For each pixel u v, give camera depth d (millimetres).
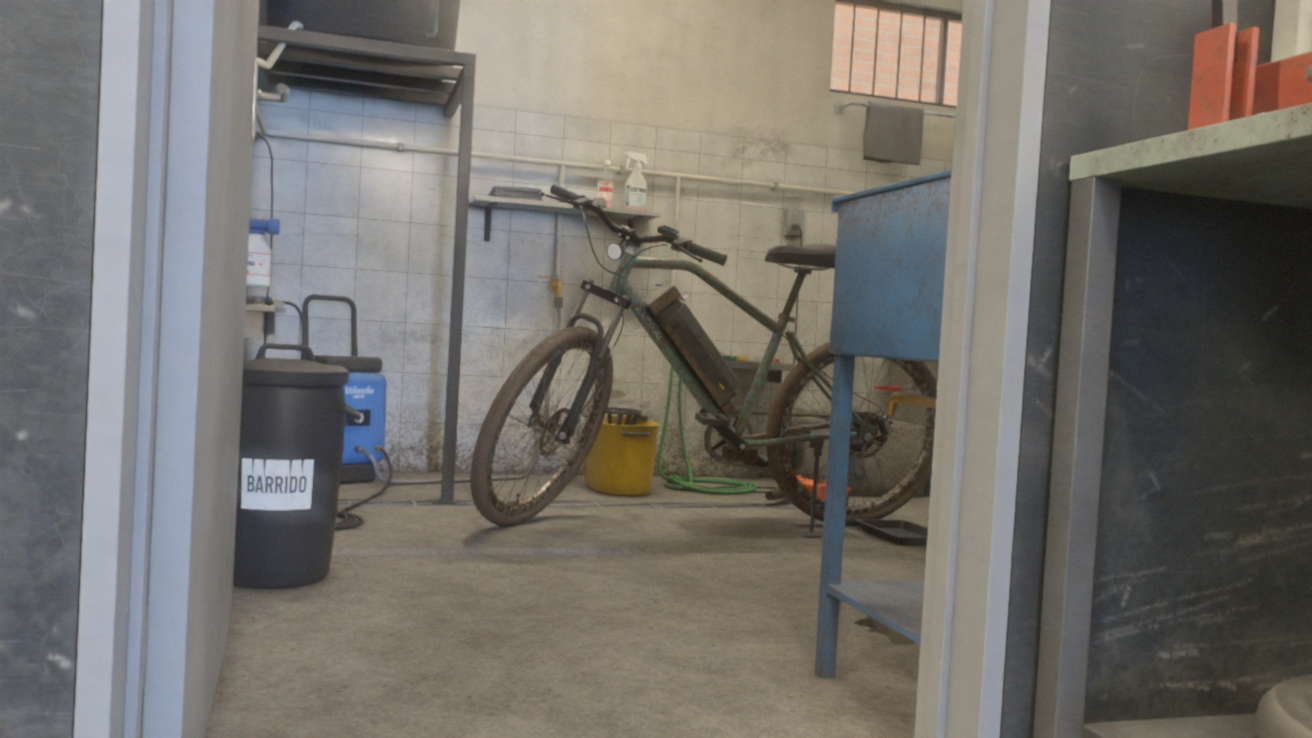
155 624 1131
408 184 4164
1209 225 1329
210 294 1237
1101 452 1239
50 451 964
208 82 1121
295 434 2323
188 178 1120
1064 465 1243
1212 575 1356
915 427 4380
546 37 4302
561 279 4359
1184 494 1338
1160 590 1334
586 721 1655
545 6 4295
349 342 4127
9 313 949
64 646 975
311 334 4085
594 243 4392
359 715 1627
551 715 1672
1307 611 1405
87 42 957
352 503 3438
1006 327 1250
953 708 1318
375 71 3824
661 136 4454
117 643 1004
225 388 1568
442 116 4189
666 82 4458
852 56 4745
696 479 4384
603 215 3124
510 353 4312
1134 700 1330
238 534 2328
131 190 972
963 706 1298
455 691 1757
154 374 1060
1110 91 1277
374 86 4050
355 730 1567
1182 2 1301
